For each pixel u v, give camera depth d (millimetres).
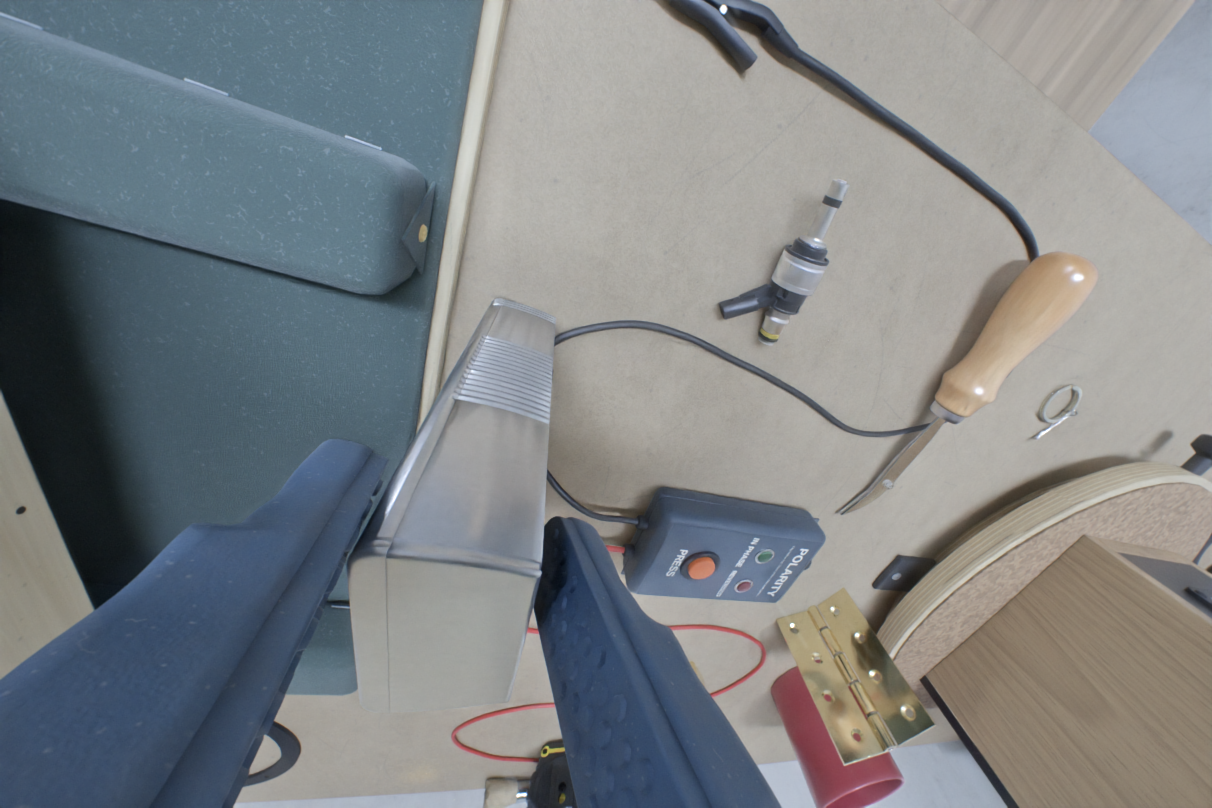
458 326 170
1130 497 271
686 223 166
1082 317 232
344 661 191
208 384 147
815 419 232
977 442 270
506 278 164
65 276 122
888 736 252
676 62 138
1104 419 286
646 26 132
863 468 261
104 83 82
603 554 81
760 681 390
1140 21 221
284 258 104
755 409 220
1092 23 218
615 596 67
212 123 88
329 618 202
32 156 84
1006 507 314
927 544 322
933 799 558
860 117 157
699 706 51
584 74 135
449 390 95
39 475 151
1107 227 204
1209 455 280
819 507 272
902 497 284
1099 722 254
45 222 115
